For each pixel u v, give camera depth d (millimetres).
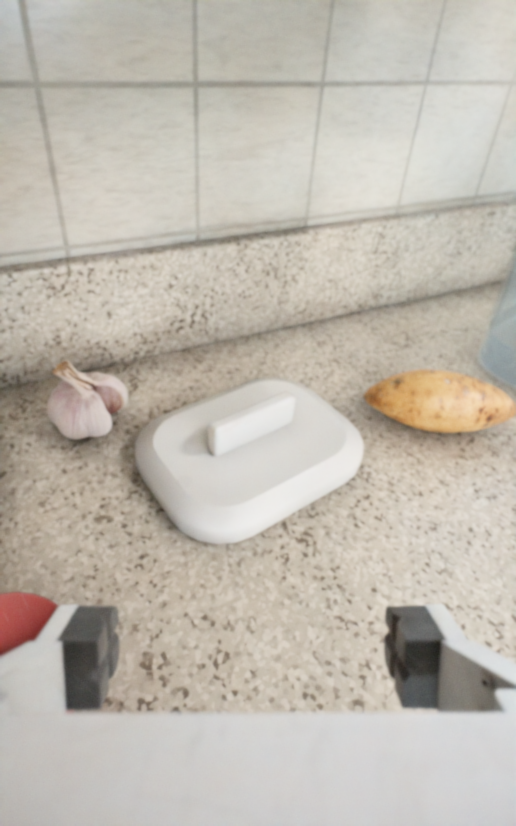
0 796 68
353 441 369
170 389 432
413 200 515
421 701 118
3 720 82
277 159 423
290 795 68
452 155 504
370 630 278
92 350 435
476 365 489
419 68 433
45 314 397
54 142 343
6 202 351
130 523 323
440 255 562
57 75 322
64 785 70
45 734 78
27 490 339
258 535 322
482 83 470
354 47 397
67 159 353
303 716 83
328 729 80
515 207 572
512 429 418
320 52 388
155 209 401
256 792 69
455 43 434
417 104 452
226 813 66
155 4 324
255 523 312
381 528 332
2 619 246
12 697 104
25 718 82
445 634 118
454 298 598
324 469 345
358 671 261
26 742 77
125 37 327
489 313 574
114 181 375
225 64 363
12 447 368
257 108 391
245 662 261
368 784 70
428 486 363
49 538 311
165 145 377
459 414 376
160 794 68
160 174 387
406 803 67
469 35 436
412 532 331
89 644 116
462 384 381
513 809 67
